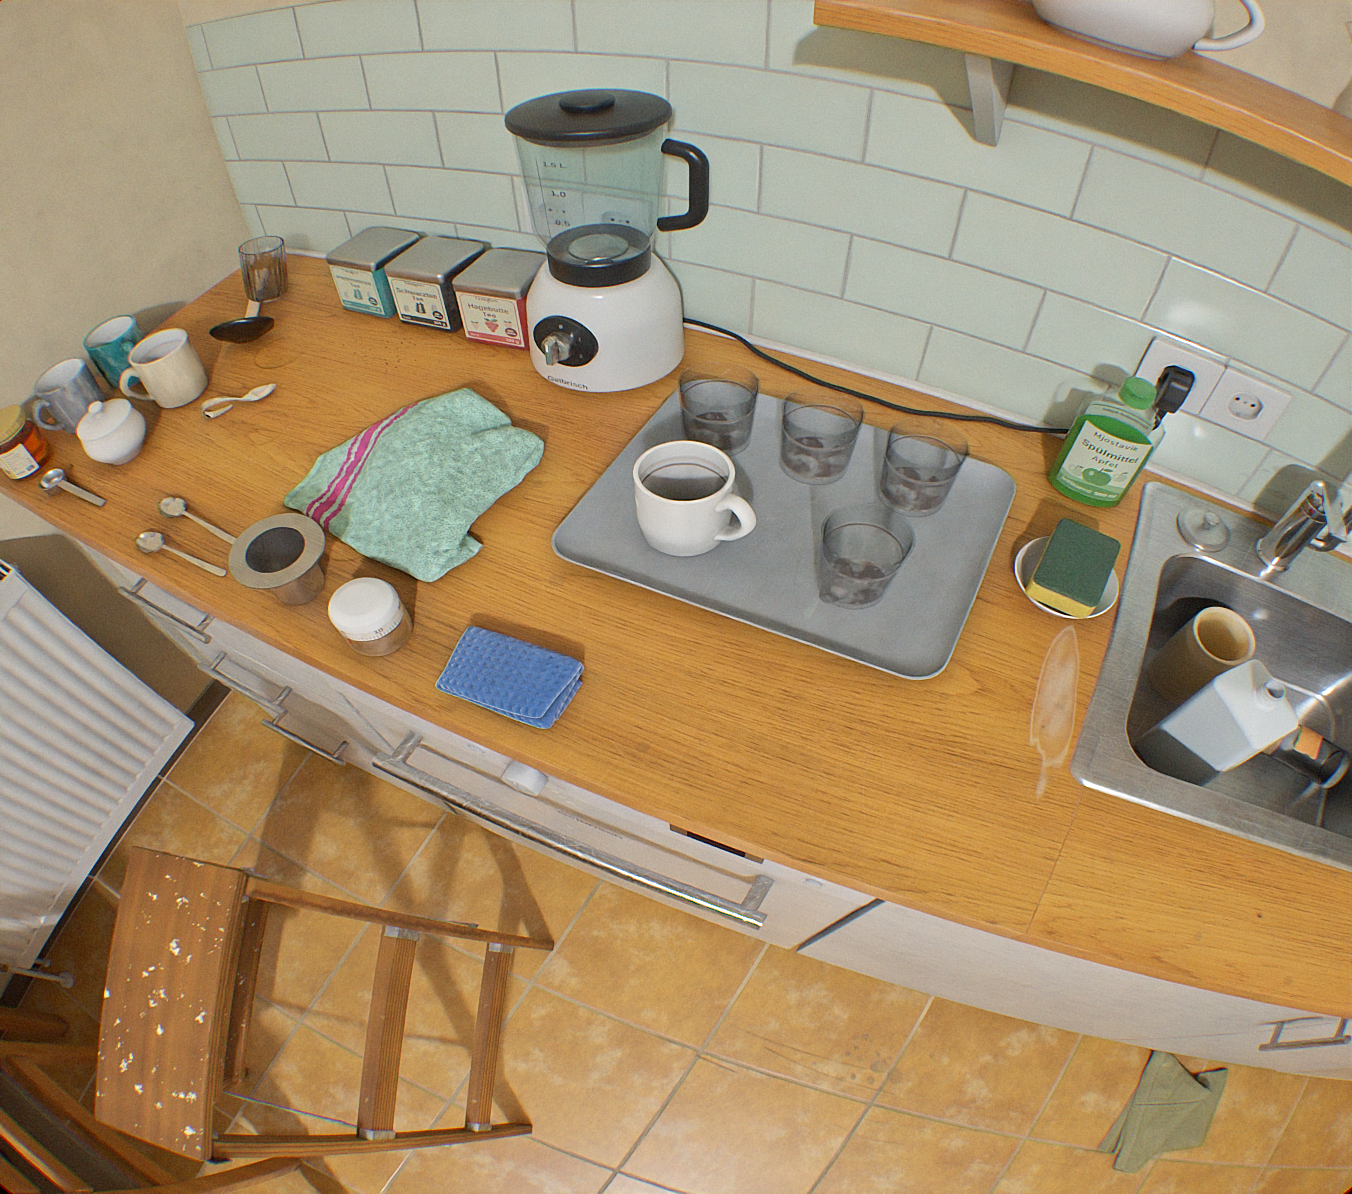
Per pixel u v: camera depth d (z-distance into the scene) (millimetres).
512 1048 1269
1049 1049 1234
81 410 898
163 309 1102
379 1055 810
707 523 743
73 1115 765
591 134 623
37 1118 719
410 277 931
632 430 895
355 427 908
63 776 1124
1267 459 780
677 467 781
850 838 638
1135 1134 1082
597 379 898
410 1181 1085
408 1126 1159
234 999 1073
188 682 1550
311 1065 1219
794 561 789
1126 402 712
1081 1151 1087
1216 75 394
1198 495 850
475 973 1355
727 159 771
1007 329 818
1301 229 537
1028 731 688
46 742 1073
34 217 782
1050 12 388
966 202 704
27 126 670
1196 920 574
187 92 872
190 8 735
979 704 705
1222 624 816
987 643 740
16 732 1002
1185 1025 836
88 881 1388
